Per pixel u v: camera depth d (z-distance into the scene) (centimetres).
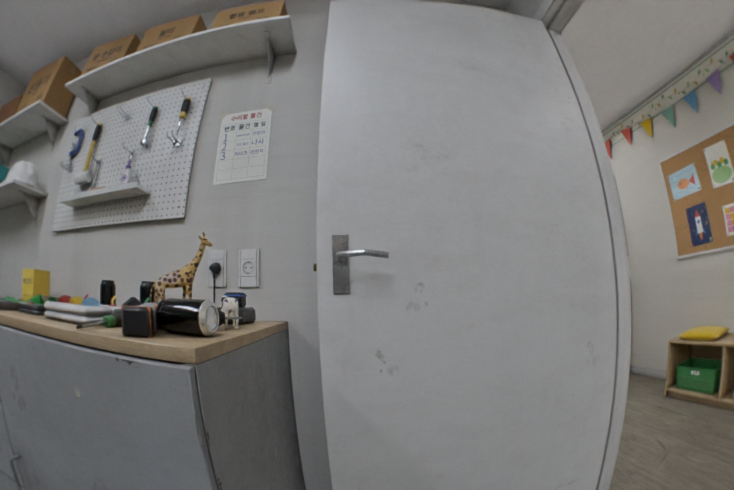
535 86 90.5
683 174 152.6
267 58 108.7
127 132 97.2
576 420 74.0
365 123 85.0
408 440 72.4
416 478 70.5
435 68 89.3
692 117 132.2
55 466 25.5
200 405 34.0
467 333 77.3
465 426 73.4
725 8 59.2
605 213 84.3
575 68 99.7
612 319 79.1
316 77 108.3
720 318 119.6
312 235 99.0
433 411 73.9
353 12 92.8
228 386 44.3
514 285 79.6
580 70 165.3
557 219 83.0
